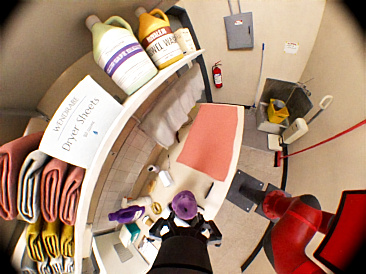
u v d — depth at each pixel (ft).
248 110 4.530
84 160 0.293
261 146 3.168
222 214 2.507
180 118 1.170
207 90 4.968
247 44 1.425
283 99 2.248
